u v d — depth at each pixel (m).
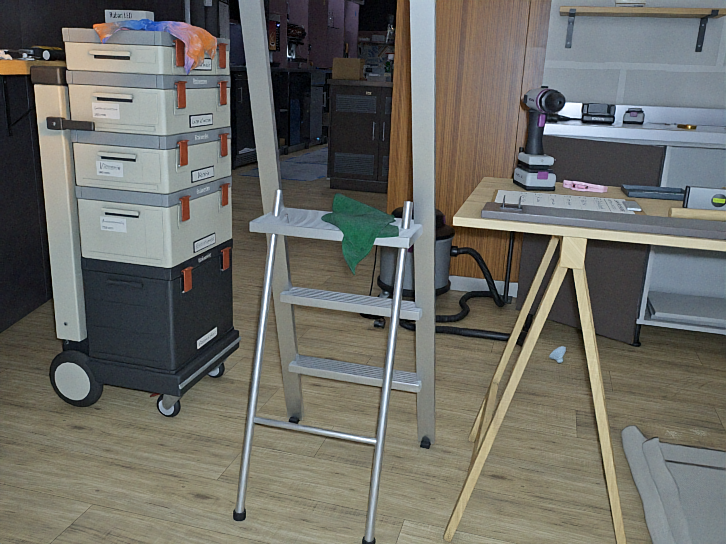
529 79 3.175
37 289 3.035
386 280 3.217
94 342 2.100
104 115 1.890
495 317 3.153
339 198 1.705
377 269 3.835
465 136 3.319
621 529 1.506
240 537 1.623
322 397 2.322
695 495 1.855
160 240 1.942
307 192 6.102
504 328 3.021
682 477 1.935
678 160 2.968
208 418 2.156
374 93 6.031
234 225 4.743
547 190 1.745
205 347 2.228
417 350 1.872
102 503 1.729
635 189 1.802
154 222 1.933
